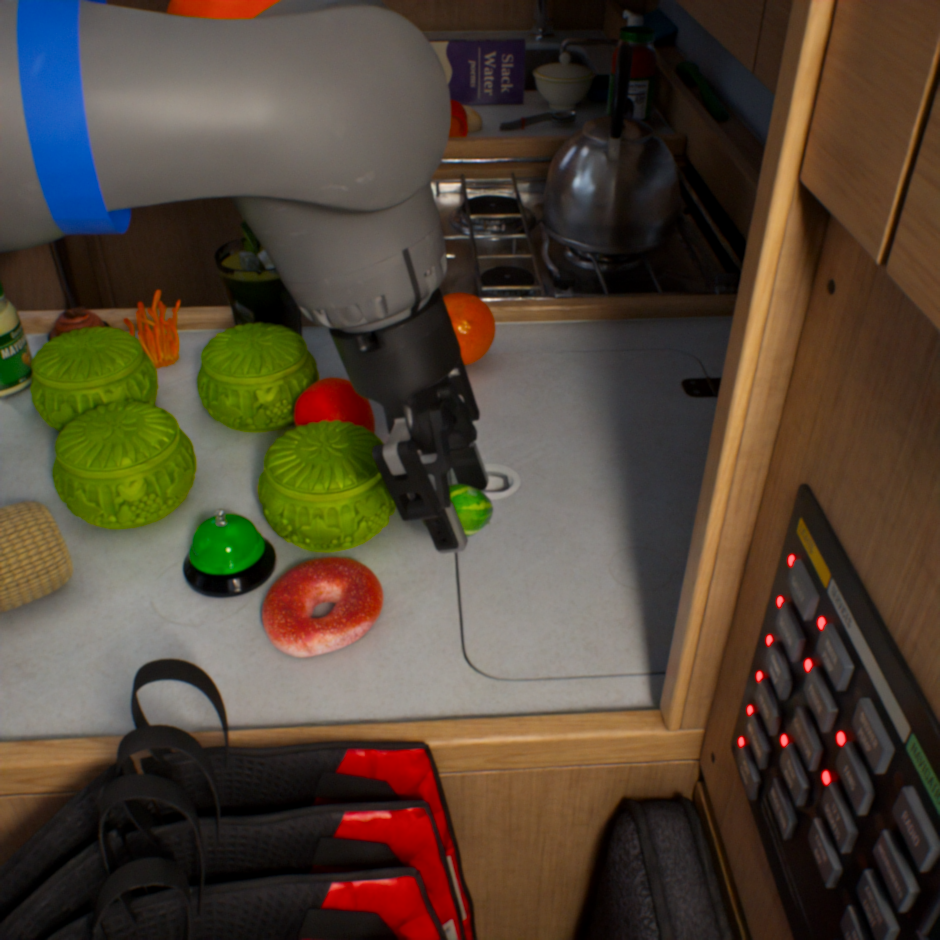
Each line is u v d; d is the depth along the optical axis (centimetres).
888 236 34.1
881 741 38.0
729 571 55.8
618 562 80.6
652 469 90.9
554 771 66.2
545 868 73.5
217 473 89.9
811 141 40.0
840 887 43.3
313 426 82.8
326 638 71.4
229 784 58.9
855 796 40.4
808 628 45.9
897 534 37.6
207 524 77.0
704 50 183.4
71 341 94.1
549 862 73.1
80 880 52.8
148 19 43.1
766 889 53.8
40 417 97.0
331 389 88.2
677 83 169.0
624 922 62.1
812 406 45.3
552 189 131.6
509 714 68.0
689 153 160.2
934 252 30.9
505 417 97.7
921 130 31.8
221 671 70.9
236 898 53.0
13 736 66.1
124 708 68.1
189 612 75.6
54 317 109.5
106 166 43.8
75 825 55.8
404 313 58.5
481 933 78.8
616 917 63.6
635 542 82.6
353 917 55.3
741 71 163.6
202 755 53.7
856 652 40.9
